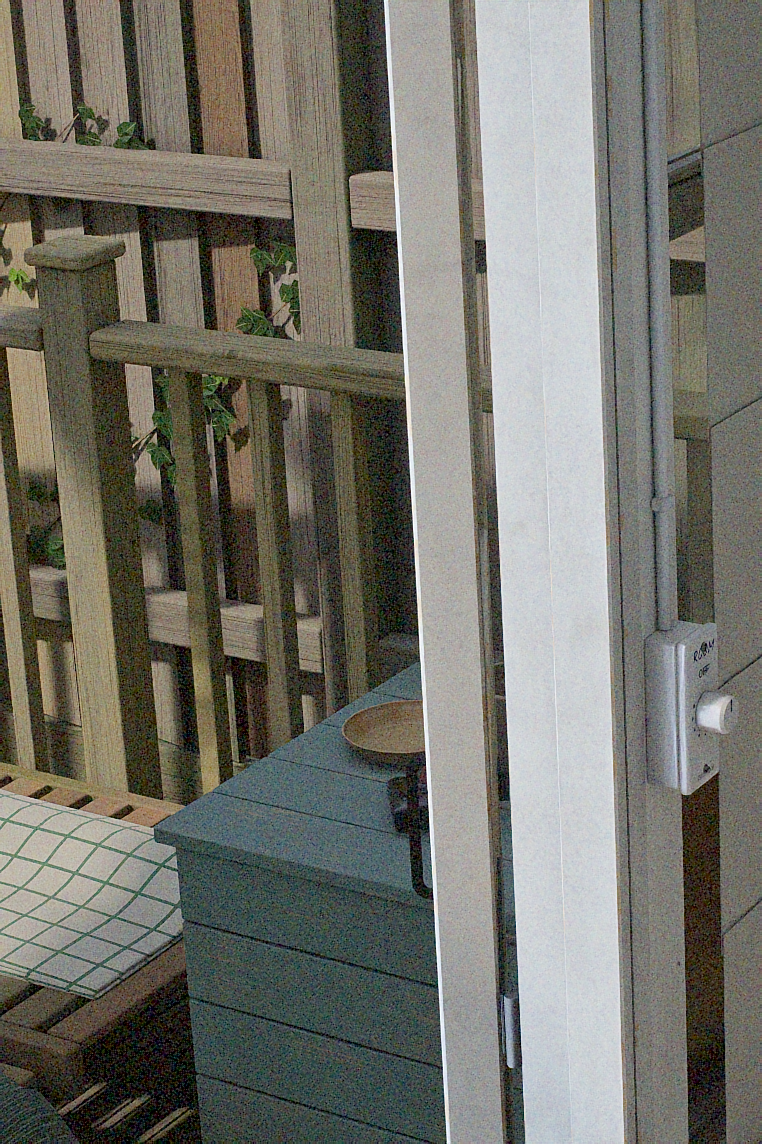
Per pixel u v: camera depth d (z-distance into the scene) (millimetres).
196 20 3857
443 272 1493
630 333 1462
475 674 1570
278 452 3578
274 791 3149
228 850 3032
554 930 1596
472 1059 1651
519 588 1535
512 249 1470
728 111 1496
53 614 4273
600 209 1422
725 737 1593
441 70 1457
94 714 3846
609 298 1443
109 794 3787
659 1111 1634
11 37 4026
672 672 1527
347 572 3557
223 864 3068
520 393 1495
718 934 1818
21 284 4145
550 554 1503
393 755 3172
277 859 2997
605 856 1545
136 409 4125
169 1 3858
